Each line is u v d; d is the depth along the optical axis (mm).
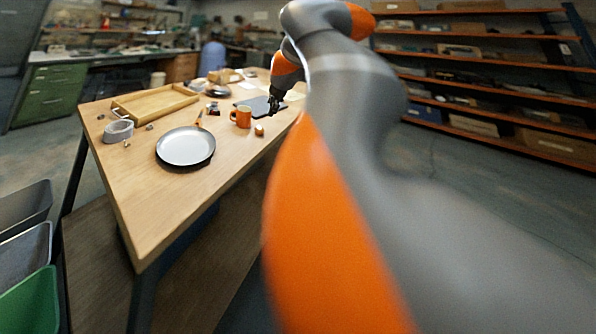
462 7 2104
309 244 135
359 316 106
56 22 3559
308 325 113
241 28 4693
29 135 1564
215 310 556
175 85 1241
